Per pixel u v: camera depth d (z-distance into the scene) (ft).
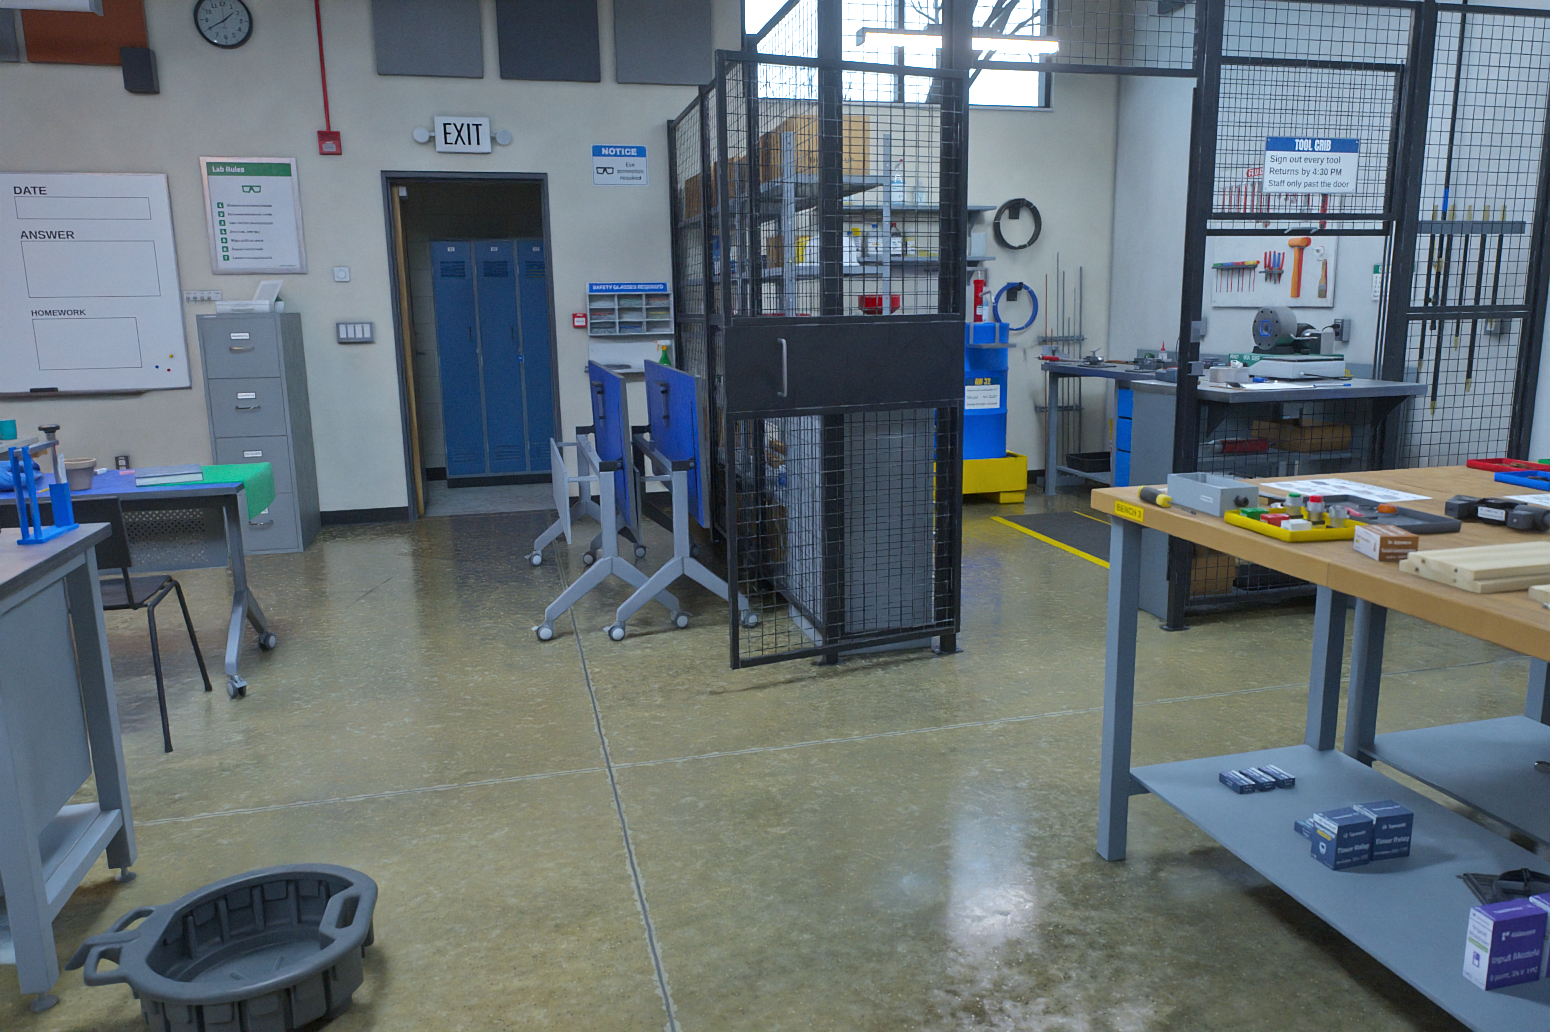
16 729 6.640
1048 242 24.945
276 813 9.539
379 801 9.741
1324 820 7.038
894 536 13.439
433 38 20.806
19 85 19.404
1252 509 6.799
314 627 15.109
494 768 10.400
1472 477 8.416
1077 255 25.187
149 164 20.136
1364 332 18.132
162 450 21.067
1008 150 24.300
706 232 19.032
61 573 7.488
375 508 22.257
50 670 7.593
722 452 20.149
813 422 13.456
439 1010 6.830
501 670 13.201
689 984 7.052
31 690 7.279
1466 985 5.819
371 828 9.237
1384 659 13.102
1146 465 15.039
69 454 20.673
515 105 21.543
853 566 13.373
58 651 7.745
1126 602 8.114
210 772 10.409
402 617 15.532
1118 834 8.482
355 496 22.123
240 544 12.993
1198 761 8.673
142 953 6.603
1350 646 13.604
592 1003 6.875
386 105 20.959
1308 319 19.366
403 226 23.086
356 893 7.243
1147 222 23.935
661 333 22.699
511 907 7.988
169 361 20.775
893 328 12.330
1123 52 24.420
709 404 19.643
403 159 21.208
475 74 21.107
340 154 20.878
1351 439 15.136
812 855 8.671
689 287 23.062
